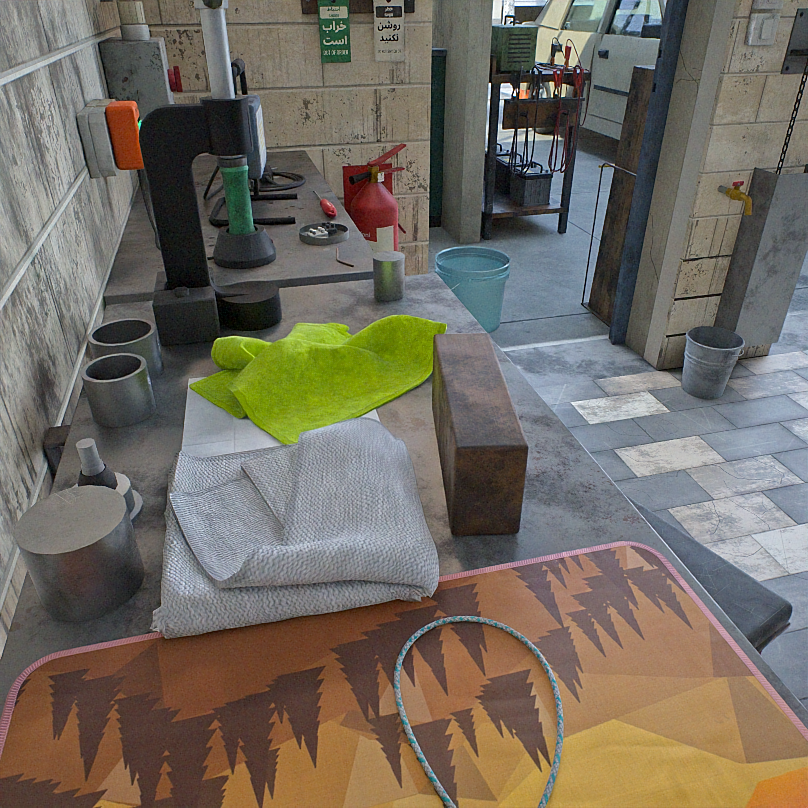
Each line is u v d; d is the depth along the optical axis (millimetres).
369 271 997
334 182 1850
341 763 325
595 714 347
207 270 726
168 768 323
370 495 444
